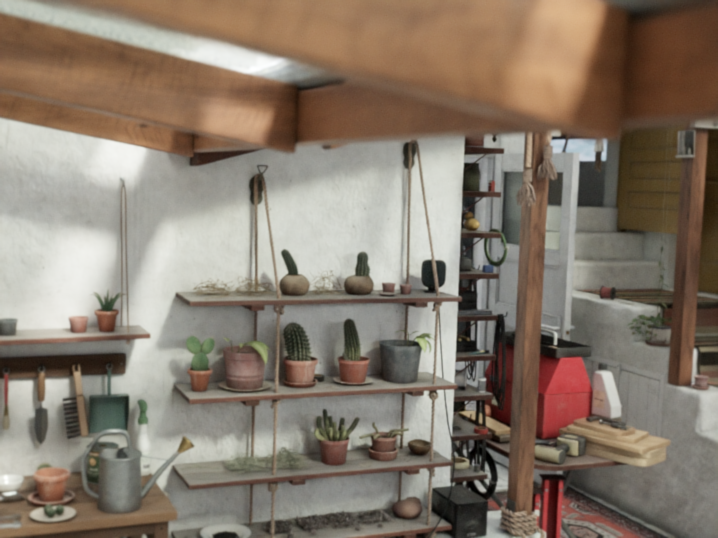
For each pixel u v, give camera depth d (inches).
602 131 43.57
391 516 147.94
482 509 146.25
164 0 35.69
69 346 131.40
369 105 70.26
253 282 133.80
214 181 136.90
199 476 132.77
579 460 158.72
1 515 115.15
